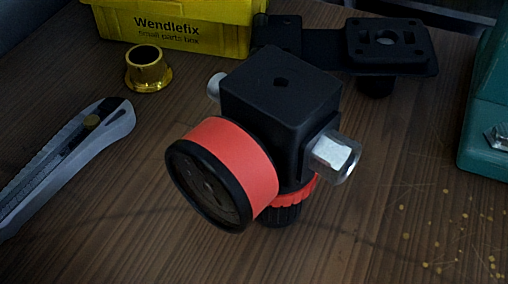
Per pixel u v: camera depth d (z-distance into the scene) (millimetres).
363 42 303
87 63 341
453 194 266
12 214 244
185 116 306
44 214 257
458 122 303
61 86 325
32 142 291
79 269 236
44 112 308
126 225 253
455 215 257
